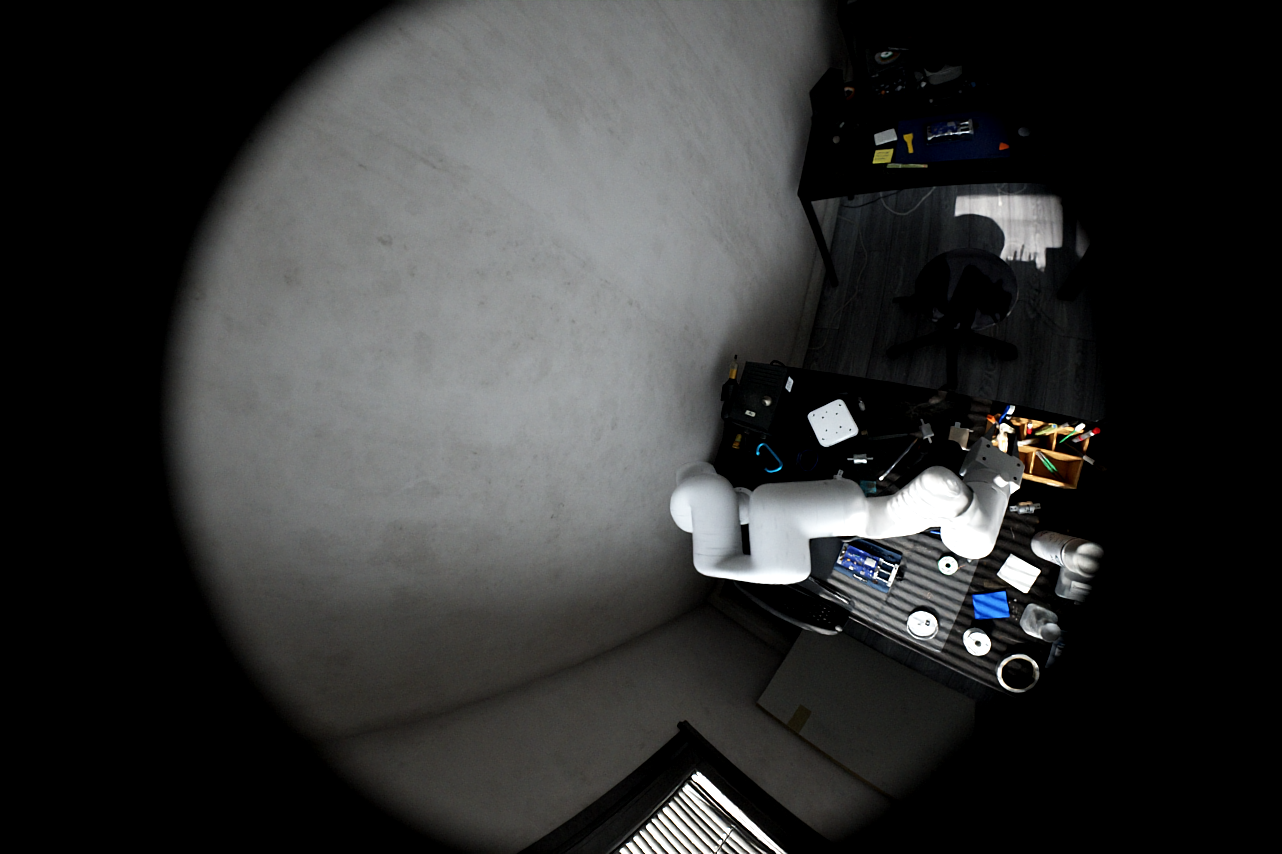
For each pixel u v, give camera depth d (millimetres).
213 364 264
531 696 744
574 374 678
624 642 1091
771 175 1080
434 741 520
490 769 507
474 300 498
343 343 378
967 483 383
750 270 1104
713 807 527
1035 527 463
